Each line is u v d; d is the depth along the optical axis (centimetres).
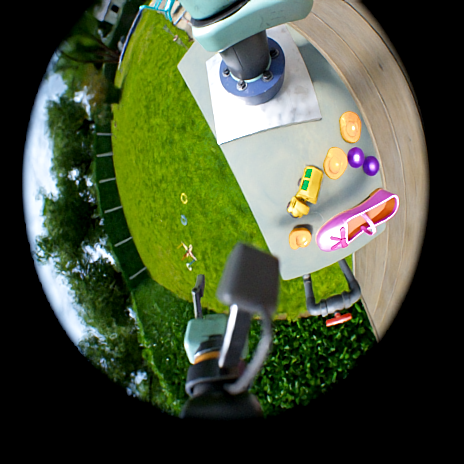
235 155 29.0
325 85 14.2
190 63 30.6
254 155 26.5
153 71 158.9
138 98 208.9
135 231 446.1
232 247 123.1
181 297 283.4
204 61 27.8
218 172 117.9
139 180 249.9
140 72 199.3
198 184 134.8
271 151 24.3
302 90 16.5
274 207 26.1
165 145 156.0
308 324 72.8
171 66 128.6
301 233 20.9
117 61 447.1
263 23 6.0
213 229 136.0
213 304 183.2
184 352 93.5
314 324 65.3
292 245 22.3
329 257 19.2
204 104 30.9
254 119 23.3
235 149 28.7
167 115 148.1
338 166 15.3
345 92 11.8
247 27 6.6
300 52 14.7
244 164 28.2
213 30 6.9
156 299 309.8
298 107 17.9
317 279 77.0
